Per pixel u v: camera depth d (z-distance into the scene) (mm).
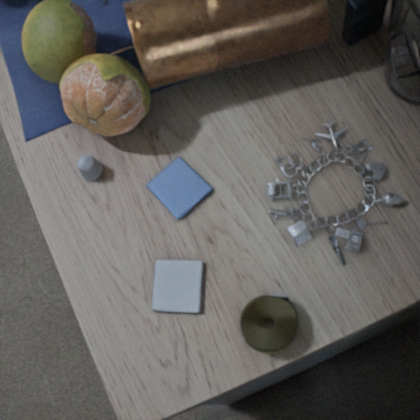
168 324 465
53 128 534
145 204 496
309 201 465
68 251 500
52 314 1287
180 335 460
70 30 483
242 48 457
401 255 438
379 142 464
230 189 482
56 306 1290
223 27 445
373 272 439
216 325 456
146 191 499
